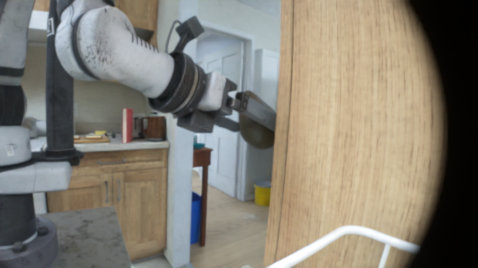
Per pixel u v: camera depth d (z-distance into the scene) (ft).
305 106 0.717
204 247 5.835
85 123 5.756
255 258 5.384
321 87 0.664
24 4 0.900
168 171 5.044
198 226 5.971
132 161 4.616
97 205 4.338
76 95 5.627
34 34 4.445
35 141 4.279
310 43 0.689
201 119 0.809
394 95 0.488
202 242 5.829
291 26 0.754
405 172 0.467
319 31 0.658
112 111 6.150
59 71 1.251
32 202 1.197
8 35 0.911
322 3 0.639
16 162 1.061
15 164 1.072
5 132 1.054
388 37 0.487
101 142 4.403
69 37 0.527
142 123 4.941
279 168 0.822
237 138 9.175
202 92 0.745
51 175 1.084
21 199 1.097
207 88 0.744
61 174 1.107
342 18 0.589
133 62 0.605
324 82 0.655
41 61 5.101
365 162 0.555
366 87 0.548
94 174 4.241
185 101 0.731
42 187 1.068
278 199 0.827
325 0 0.629
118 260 1.275
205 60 11.178
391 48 0.484
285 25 0.776
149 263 5.065
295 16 0.731
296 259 0.405
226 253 5.589
